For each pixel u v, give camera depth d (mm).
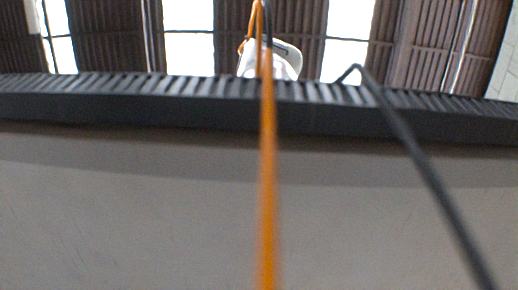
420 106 253
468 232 100
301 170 267
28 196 355
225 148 257
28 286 508
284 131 258
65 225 381
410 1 5726
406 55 6735
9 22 6341
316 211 345
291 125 255
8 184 345
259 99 243
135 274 434
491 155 264
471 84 7020
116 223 370
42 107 250
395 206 341
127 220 365
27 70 7086
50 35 6402
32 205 364
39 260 442
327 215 349
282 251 386
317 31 6588
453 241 380
